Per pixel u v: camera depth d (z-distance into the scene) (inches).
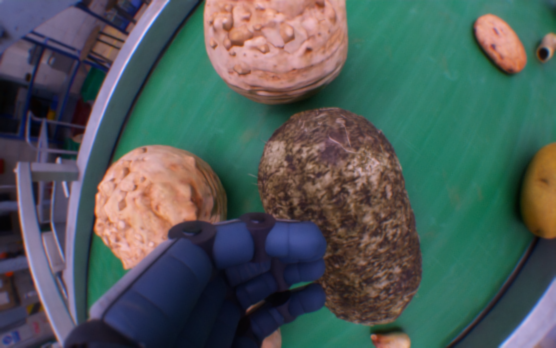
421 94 6.01
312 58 3.83
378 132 4.09
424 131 6.00
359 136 3.68
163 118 9.73
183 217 4.40
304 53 3.68
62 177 8.91
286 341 7.33
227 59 4.11
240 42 3.59
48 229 82.48
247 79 4.44
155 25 8.46
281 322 2.58
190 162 5.31
